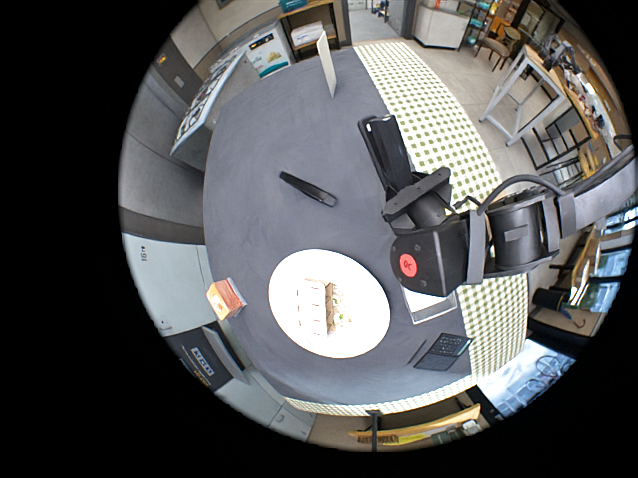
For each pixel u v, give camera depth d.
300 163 0.418
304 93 0.493
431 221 0.188
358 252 0.361
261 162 0.420
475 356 0.257
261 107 0.485
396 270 0.153
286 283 0.301
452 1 0.950
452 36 1.475
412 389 0.226
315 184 0.402
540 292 0.816
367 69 0.528
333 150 0.427
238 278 0.323
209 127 0.509
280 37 0.951
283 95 0.497
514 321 0.283
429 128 0.451
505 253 0.110
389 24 2.041
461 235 0.141
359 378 0.249
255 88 0.528
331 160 0.420
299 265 0.313
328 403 0.182
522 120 1.446
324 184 0.402
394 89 0.494
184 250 0.328
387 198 0.259
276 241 0.361
